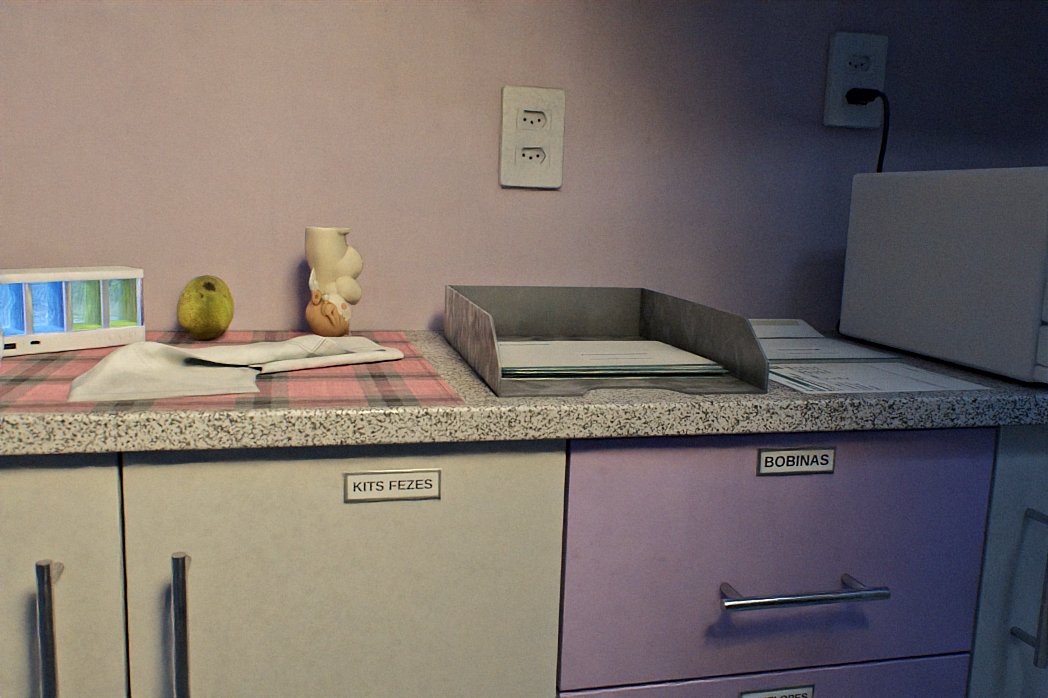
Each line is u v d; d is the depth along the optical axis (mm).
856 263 1190
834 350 1105
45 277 901
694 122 1230
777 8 1232
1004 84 1333
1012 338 930
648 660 852
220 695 760
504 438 761
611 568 827
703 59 1219
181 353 846
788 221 1286
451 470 776
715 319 949
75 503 708
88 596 722
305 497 750
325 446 748
